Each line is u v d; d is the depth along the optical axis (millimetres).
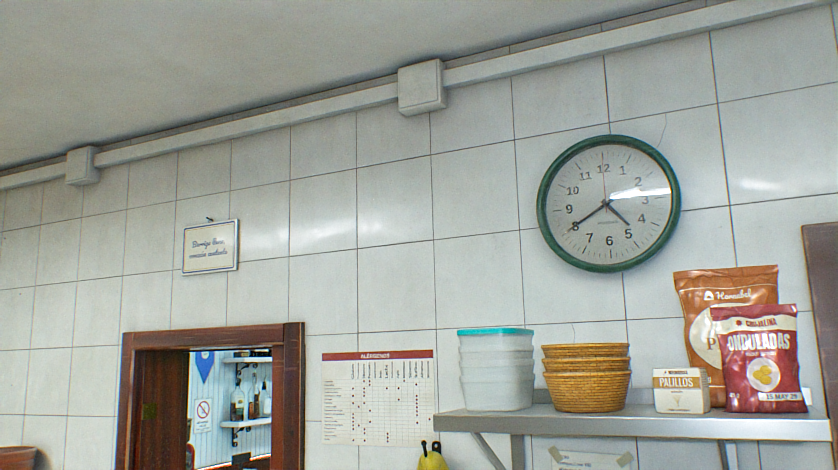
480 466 1339
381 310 1502
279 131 1728
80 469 1867
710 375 1096
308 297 1601
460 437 1369
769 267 1113
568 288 1315
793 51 1196
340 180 1613
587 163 1319
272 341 1604
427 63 1497
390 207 1535
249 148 1766
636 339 1241
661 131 1281
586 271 1304
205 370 4071
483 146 1450
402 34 1401
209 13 1297
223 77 1587
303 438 1540
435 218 1477
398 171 1540
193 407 3957
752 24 1236
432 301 1447
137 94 1673
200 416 3996
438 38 1422
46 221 2118
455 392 1389
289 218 1667
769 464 1112
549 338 1317
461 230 1443
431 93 1480
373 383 1480
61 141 2002
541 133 1393
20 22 1313
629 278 1264
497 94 1455
